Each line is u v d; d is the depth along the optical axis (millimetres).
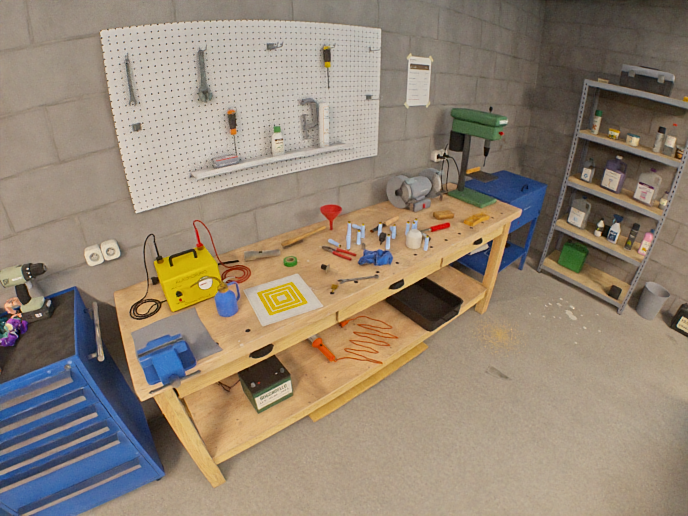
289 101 1435
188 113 1190
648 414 1577
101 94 975
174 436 1603
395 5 1546
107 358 1278
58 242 1072
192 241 1455
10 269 889
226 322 1163
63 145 960
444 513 1286
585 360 2031
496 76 2346
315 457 1560
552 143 2884
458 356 2151
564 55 2463
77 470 987
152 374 922
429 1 1660
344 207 1948
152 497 1291
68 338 932
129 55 959
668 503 1101
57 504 967
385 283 1421
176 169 1256
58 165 974
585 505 1208
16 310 999
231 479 1428
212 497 1337
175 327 1128
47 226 1023
